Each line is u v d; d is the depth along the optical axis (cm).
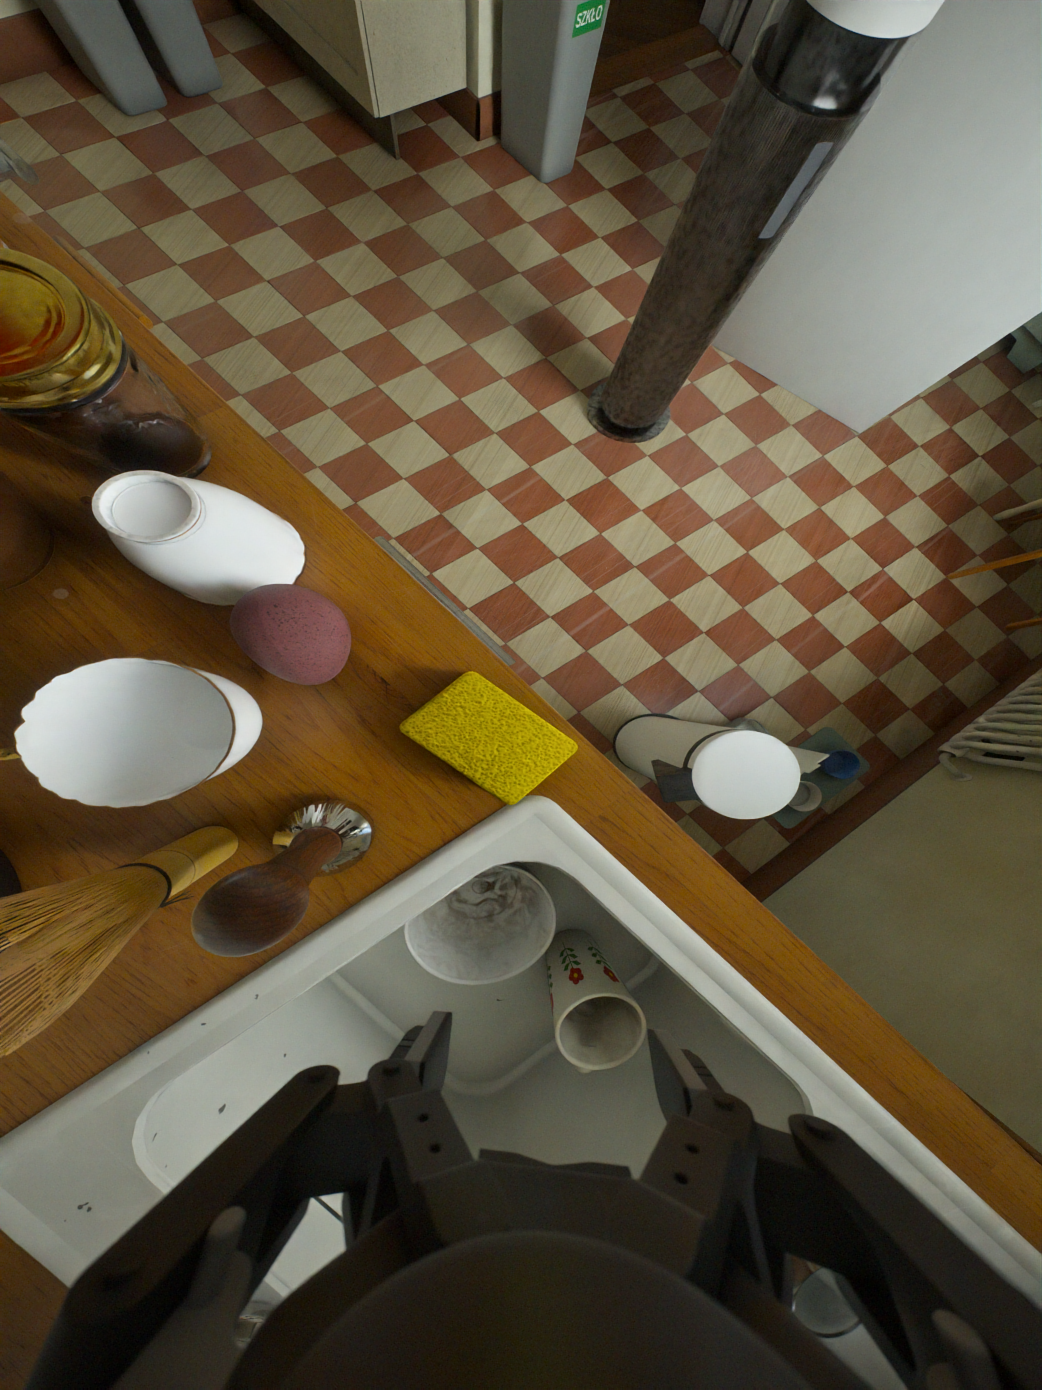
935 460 138.2
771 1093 26.2
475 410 120.6
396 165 124.6
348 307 118.9
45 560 21.5
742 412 131.1
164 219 114.9
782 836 120.2
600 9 99.0
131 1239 5.3
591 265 129.4
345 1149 8.0
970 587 135.3
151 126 116.8
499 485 119.5
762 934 24.6
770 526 128.6
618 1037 30.7
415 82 111.8
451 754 20.2
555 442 122.7
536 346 124.7
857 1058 24.6
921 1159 24.1
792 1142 7.9
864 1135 24.0
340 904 22.0
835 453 133.8
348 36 102.5
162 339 111.9
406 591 23.9
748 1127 7.8
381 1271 5.1
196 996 20.8
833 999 24.7
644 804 24.4
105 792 16.6
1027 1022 62.6
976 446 140.7
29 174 42.6
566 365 125.3
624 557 122.0
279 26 118.3
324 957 21.5
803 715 124.3
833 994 24.7
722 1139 6.9
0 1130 19.4
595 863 23.4
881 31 48.8
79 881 14.1
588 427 124.4
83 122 114.6
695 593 123.7
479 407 120.8
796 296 110.2
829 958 86.5
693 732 83.8
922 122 77.3
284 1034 29.3
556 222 129.3
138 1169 19.7
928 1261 5.4
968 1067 61.7
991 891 81.3
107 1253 5.1
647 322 91.4
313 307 117.6
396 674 23.4
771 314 116.6
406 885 22.1
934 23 68.3
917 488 136.3
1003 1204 24.8
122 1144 19.7
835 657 127.3
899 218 89.3
